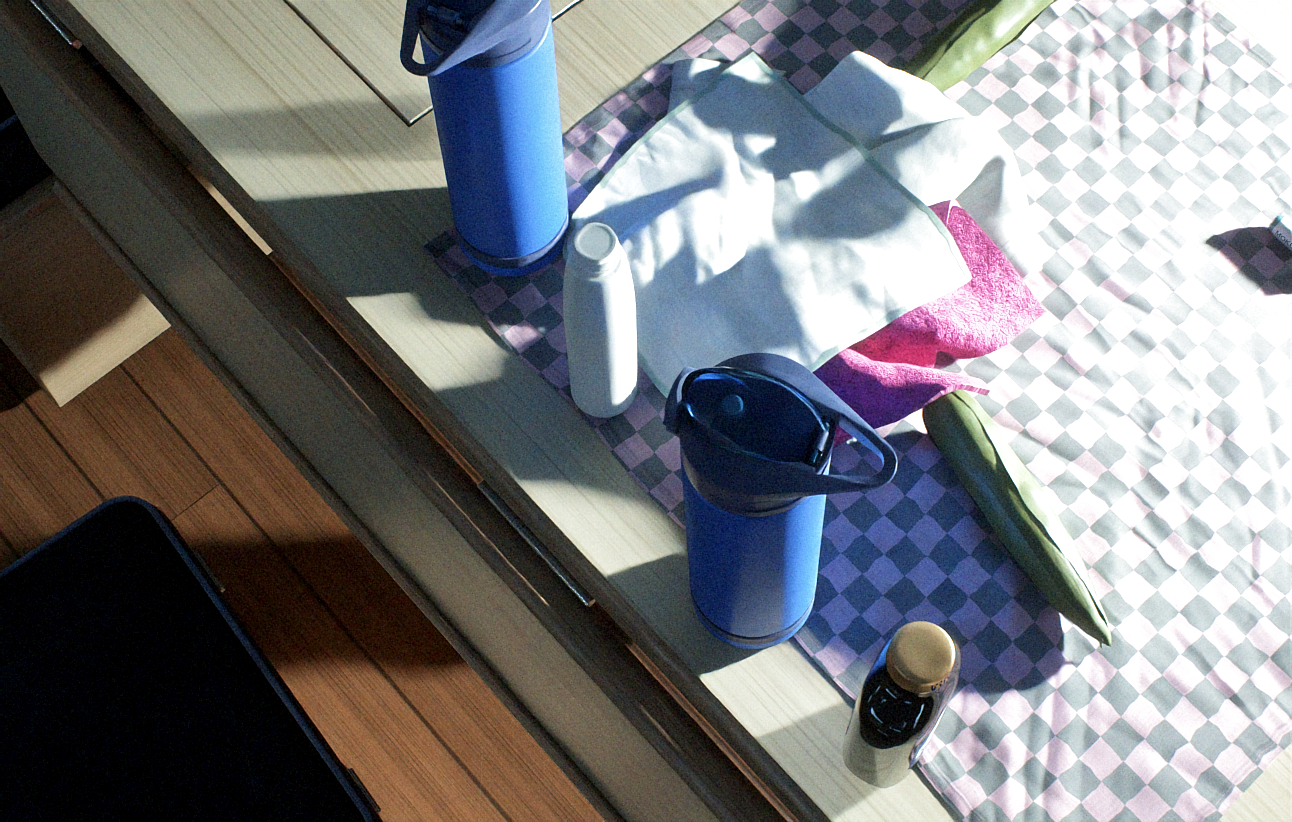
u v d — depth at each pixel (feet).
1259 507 3.451
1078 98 3.848
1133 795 3.223
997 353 3.595
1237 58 3.889
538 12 3.003
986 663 3.325
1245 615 3.360
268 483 6.139
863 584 3.393
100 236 4.909
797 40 3.918
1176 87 3.859
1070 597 3.292
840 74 3.787
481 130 3.205
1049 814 3.210
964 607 3.367
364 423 3.667
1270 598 3.374
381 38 3.932
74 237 5.469
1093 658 3.328
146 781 4.247
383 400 3.671
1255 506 3.452
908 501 3.454
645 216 3.729
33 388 6.297
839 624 3.361
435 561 4.040
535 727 4.323
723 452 2.632
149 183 3.907
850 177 3.696
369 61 3.906
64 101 4.074
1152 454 3.499
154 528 4.548
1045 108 3.838
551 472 3.497
